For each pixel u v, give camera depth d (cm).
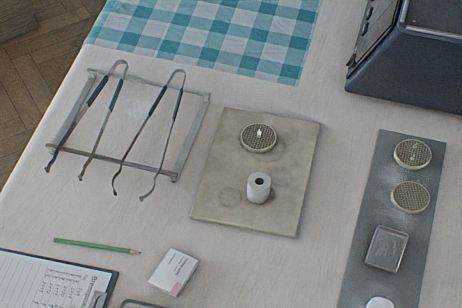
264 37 127.0
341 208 107.9
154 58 124.7
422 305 99.4
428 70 106.4
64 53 245.3
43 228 106.6
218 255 103.9
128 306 99.6
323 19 129.3
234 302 99.9
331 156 113.1
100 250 104.6
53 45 247.4
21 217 107.7
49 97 234.9
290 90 120.5
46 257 103.7
